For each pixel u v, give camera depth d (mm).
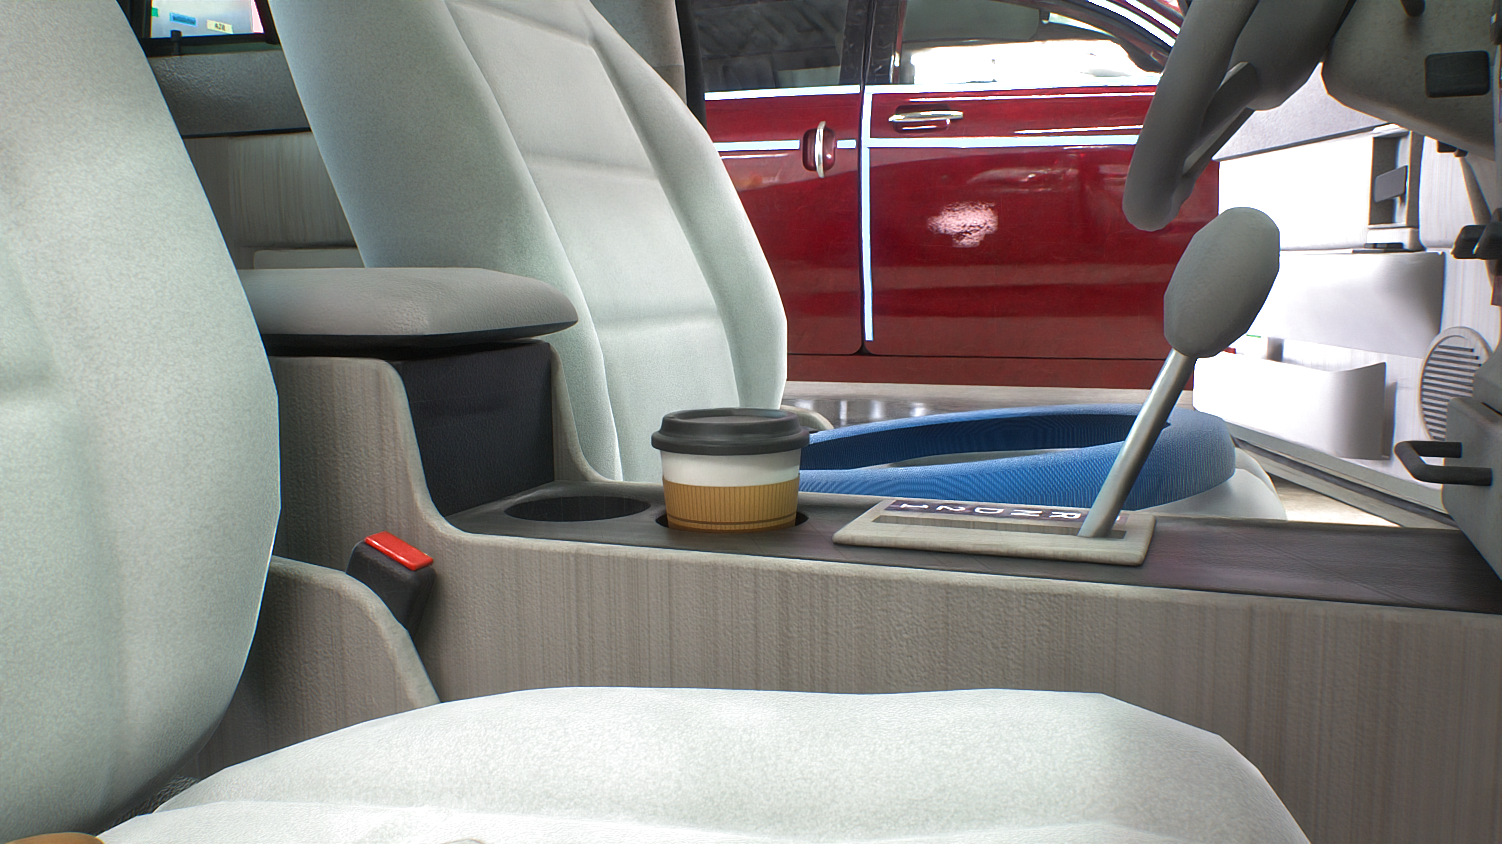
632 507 787
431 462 719
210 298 610
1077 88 3655
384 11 929
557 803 508
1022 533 638
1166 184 867
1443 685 510
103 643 554
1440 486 1545
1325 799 532
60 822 537
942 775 462
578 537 669
